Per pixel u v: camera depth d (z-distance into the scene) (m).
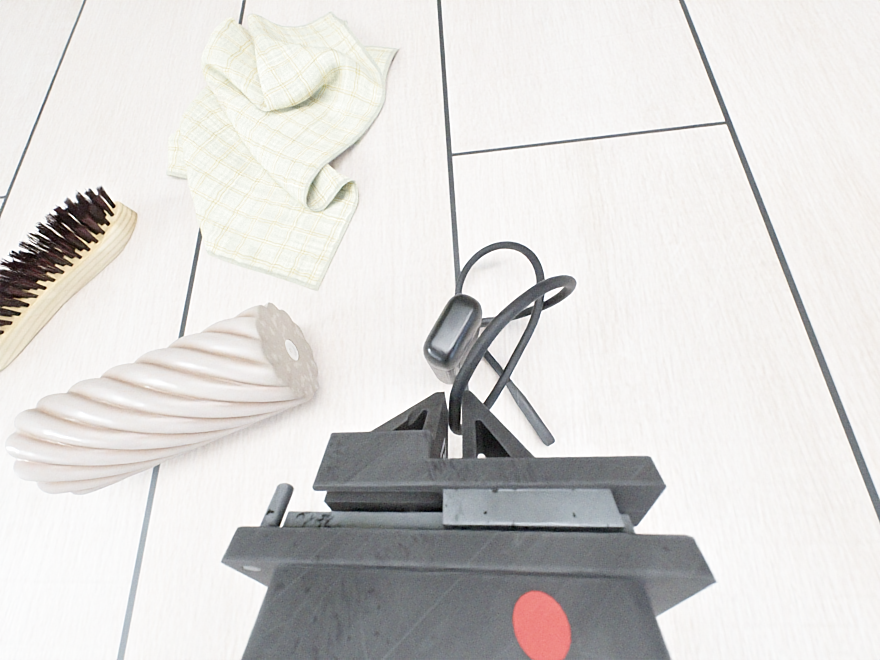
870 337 0.197
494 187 0.257
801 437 0.186
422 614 0.061
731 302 0.212
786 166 0.234
